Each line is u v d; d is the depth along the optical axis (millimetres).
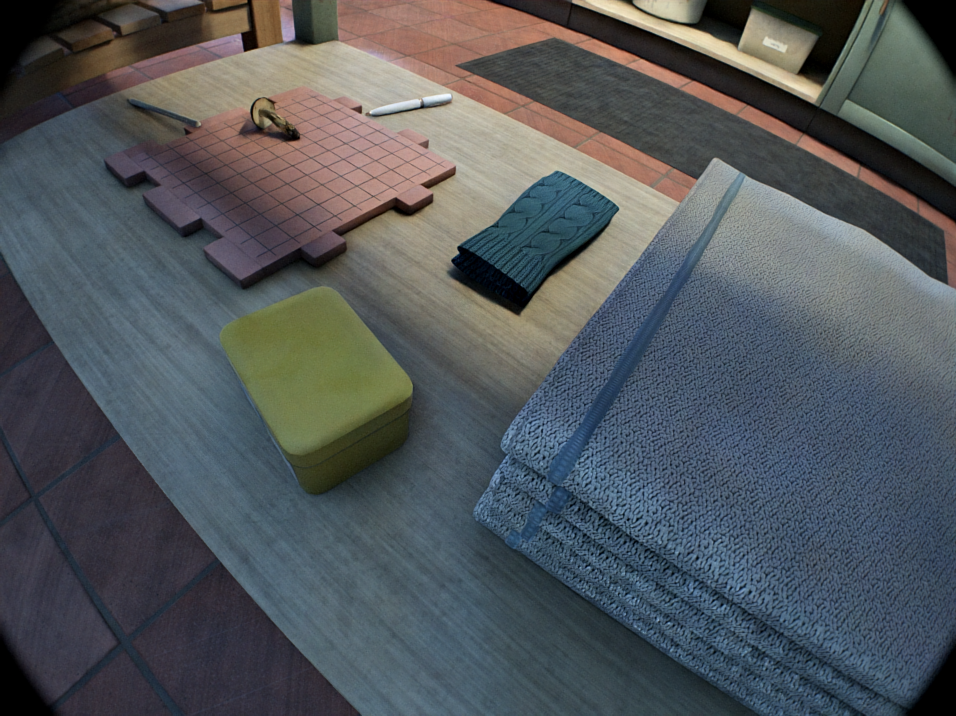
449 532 296
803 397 250
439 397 357
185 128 528
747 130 1343
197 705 380
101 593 421
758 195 395
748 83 1472
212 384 337
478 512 289
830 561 191
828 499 211
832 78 1273
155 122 552
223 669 402
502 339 402
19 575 410
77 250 401
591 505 209
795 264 329
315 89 650
